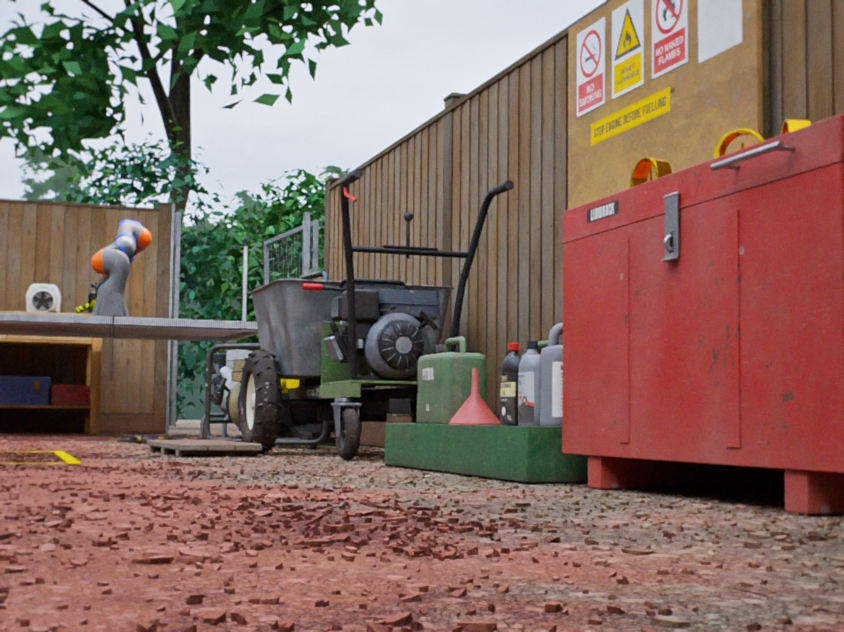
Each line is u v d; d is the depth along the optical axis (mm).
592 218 2745
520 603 1025
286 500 2215
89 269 9927
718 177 2271
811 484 2014
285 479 3011
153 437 6830
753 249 2158
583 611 987
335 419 4384
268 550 1417
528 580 1156
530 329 4598
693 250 2344
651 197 2501
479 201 5131
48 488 2460
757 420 2129
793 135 2061
